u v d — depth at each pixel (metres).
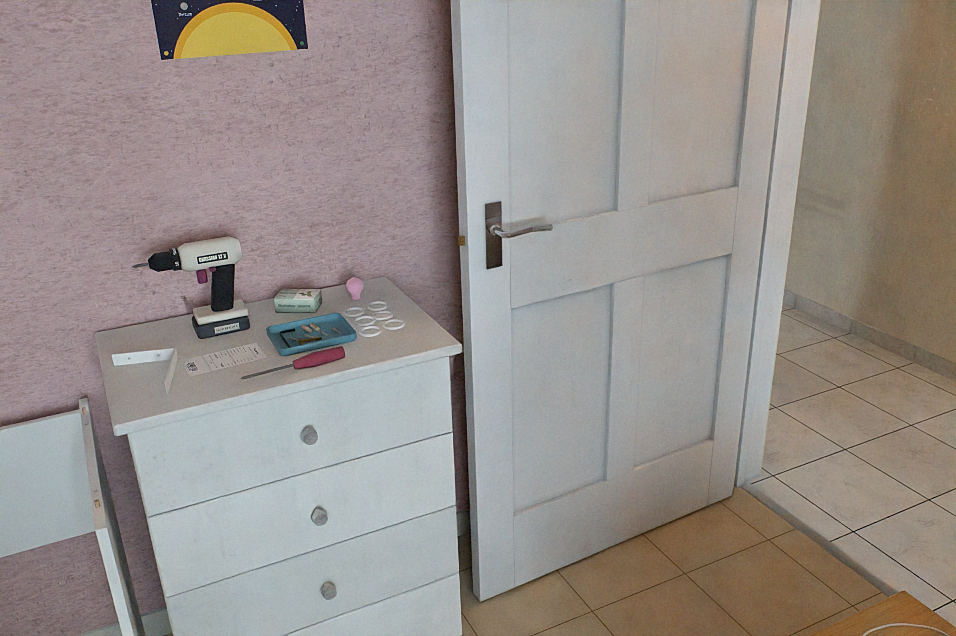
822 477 2.711
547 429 2.152
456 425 2.353
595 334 2.122
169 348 1.671
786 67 2.157
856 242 3.554
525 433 2.119
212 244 1.720
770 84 2.108
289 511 1.691
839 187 3.575
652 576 2.311
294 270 1.979
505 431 2.064
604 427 2.254
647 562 2.363
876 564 2.333
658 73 1.941
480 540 2.149
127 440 1.942
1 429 1.742
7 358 1.764
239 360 1.668
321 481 1.700
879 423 2.999
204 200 1.831
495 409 2.024
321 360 1.633
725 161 2.141
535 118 1.819
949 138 3.087
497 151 1.784
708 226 2.171
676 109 2.004
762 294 2.413
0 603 1.943
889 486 2.658
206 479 1.584
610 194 1.993
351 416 1.678
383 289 1.992
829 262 3.705
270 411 1.594
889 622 1.439
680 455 2.430
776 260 2.407
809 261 3.807
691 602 2.217
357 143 1.940
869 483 2.675
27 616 1.984
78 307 1.791
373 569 1.840
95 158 1.705
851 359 3.451
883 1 3.214
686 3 1.913
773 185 2.282
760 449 2.677
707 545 2.423
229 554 1.664
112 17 1.632
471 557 2.400
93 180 1.718
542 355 2.059
